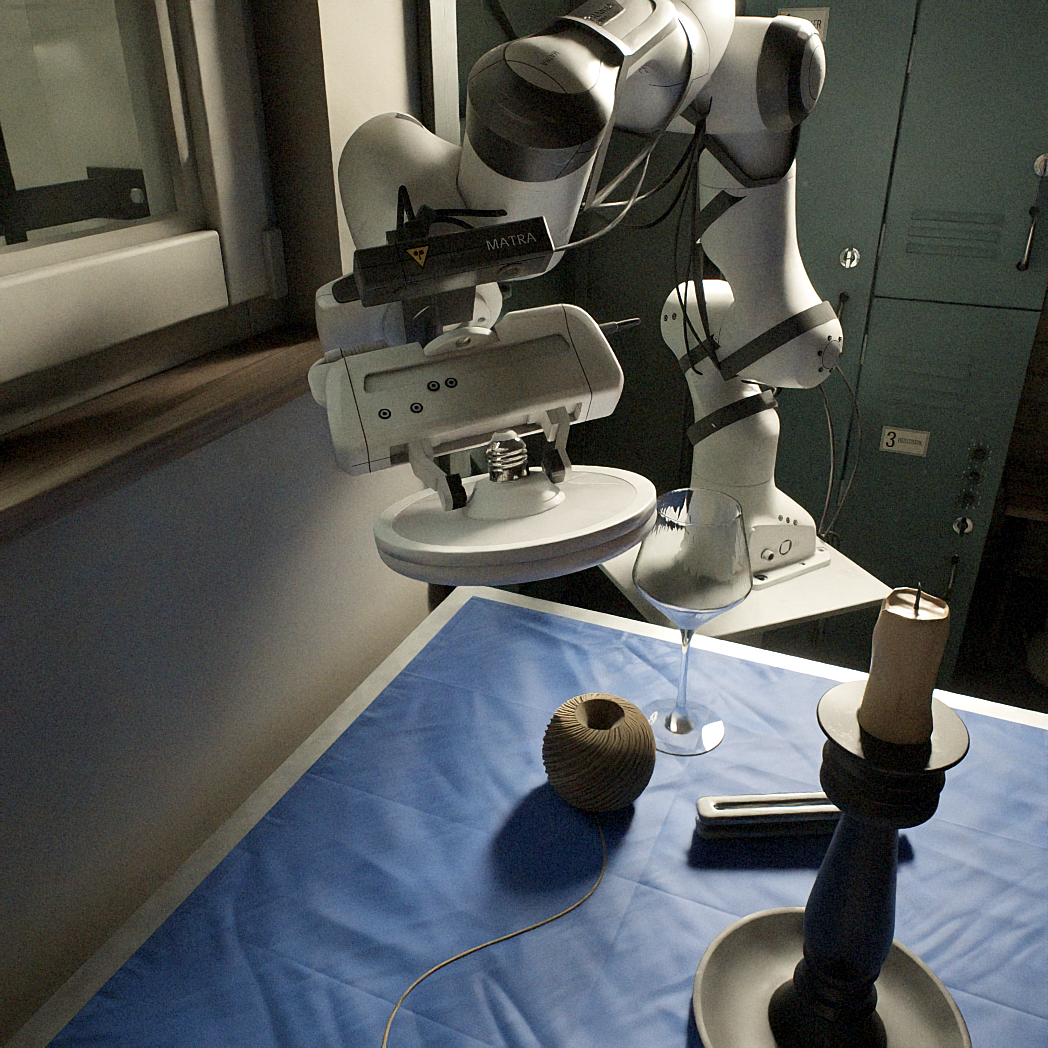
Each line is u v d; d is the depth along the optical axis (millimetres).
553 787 765
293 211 779
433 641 954
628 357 1999
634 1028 577
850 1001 537
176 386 675
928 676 442
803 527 1317
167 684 679
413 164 677
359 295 631
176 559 664
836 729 467
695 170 1063
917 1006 585
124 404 641
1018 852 701
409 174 672
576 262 1946
